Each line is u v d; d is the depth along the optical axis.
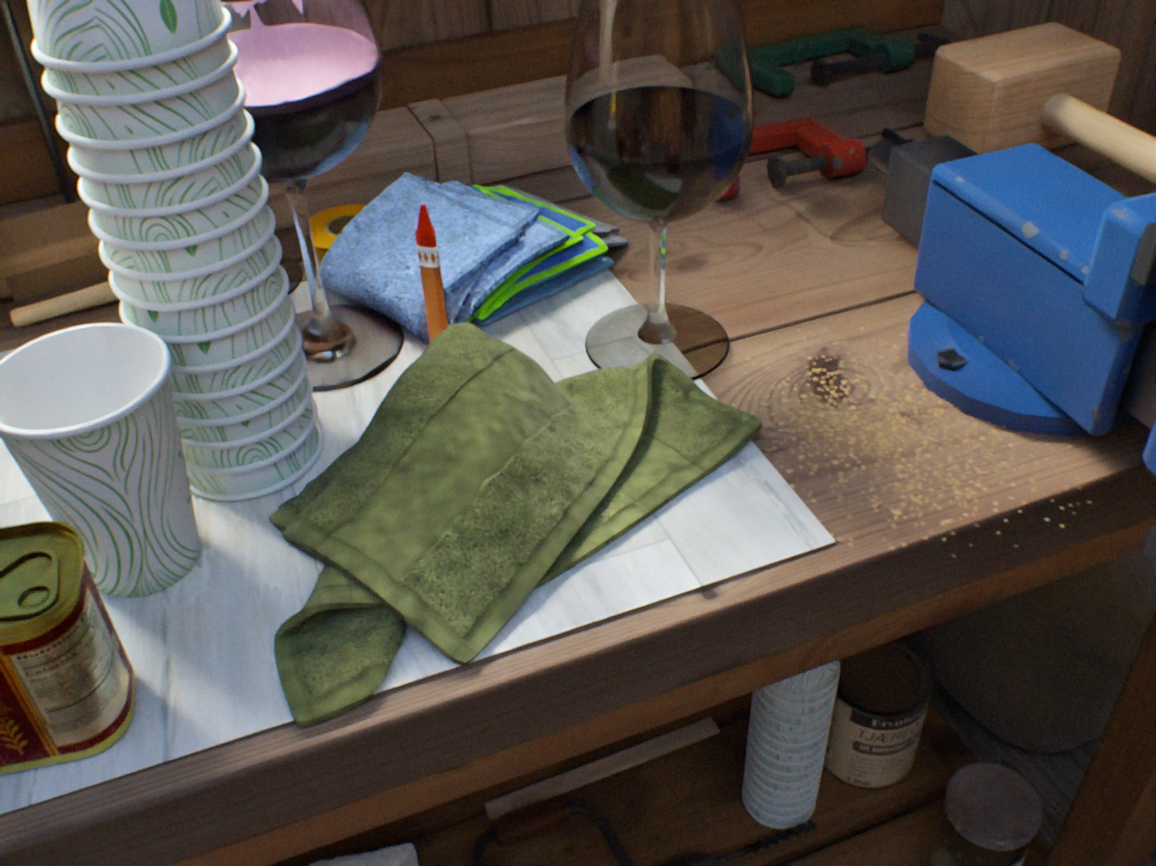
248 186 0.495
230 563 0.537
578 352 0.663
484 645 0.487
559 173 0.850
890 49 0.965
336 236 0.754
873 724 1.151
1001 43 0.836
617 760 1.255
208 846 0.466
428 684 0.479
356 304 0.713
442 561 0.498
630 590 0.514
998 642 1.381
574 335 0.677
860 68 0.968
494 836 1.168
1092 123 0.785
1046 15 1.141
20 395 0.492
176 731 0.462
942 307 0.649
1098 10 1.160
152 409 0.468
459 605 0.492
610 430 0.591
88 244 0.740
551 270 0.700
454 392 0.544
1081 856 1.043
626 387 0.612
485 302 0.681
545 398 0.579
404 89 0.911
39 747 0.440
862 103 0.933
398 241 0.704
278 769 0.454
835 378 0.637
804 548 0.531
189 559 0.530
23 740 0.436
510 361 0.578
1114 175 0.819
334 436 0.610
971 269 0.615
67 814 0.435
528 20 0.940
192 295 0.497
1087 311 0.540
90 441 0.452
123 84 0.435
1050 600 1.300
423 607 0.486
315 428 0.599
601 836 1.189
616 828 1.196
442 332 0.588
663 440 0.590
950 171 0.615
